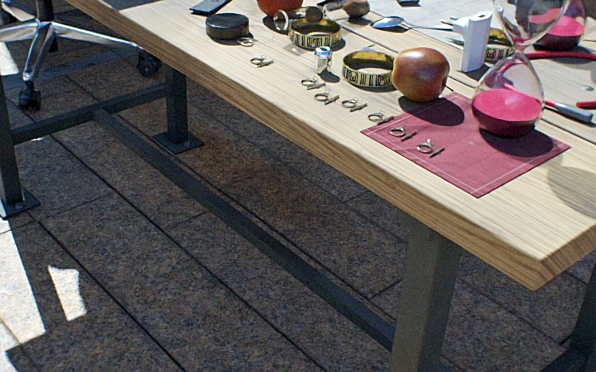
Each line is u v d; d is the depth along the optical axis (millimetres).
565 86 954
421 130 848
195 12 1102
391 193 790
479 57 975
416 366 940
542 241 695
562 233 706
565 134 856
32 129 1951
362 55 979
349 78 937
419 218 771
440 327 928
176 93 2189
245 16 1050
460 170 785
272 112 898
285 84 929
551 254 683
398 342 950
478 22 944
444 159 801
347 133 839
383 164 791
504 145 829
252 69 959
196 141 2290
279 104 888
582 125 875
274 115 897
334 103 894
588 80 971
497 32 1053
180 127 2254
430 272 864
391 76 933
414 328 918
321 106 887
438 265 856
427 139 833
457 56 1014
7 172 1949
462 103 904
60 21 2625
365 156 804
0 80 1829
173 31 1044
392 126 853
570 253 709
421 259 868
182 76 2176
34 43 2507
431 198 749
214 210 1723
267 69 960
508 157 809
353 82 935
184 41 1019
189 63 998
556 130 863
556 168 798
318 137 849
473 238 725
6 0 2851
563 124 875
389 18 1077
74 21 2714
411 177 773
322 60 944
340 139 828
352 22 1094
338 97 907
